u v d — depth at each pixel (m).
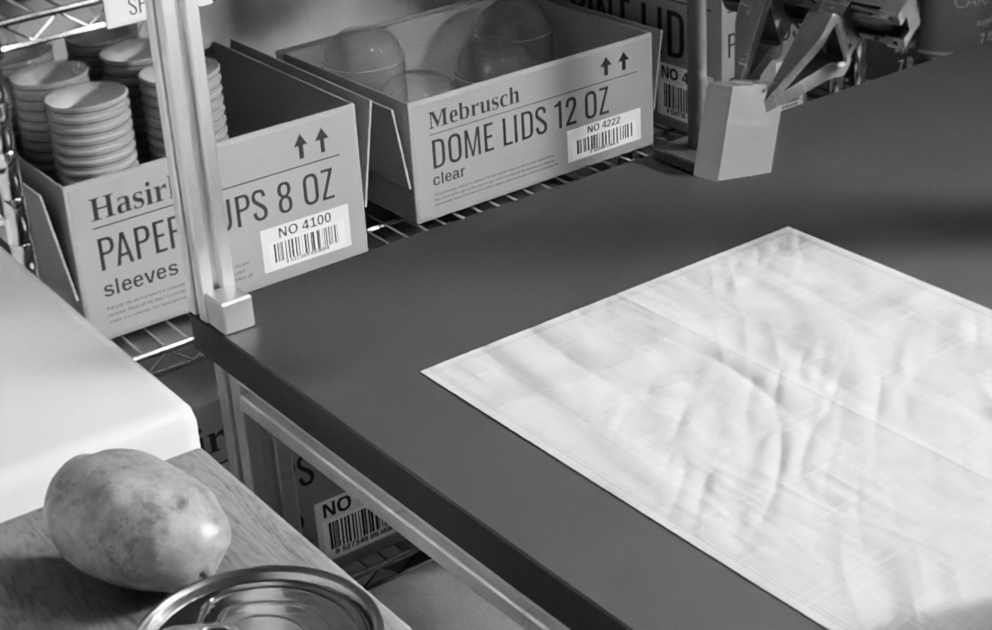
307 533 2.061
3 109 1.606
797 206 1.436
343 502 2.079
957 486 1.025
